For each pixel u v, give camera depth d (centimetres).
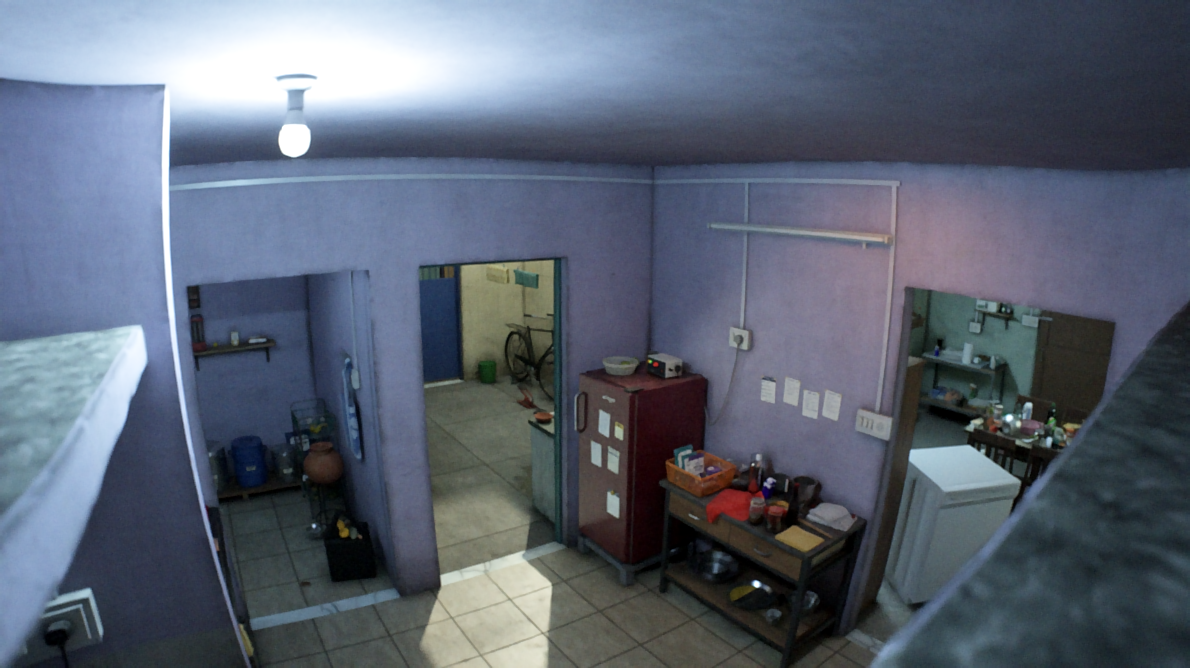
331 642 303.7
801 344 327.0
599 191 391.2
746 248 351.7
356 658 293.1
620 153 315.5
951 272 247.8
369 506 392.4
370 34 84.2
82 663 98.0
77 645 94.4
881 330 283.7
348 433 395.7
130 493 101.0
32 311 86.3
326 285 431.5
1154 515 32.5
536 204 367.2
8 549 29.6
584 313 400.2
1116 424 49.3
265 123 160.6
